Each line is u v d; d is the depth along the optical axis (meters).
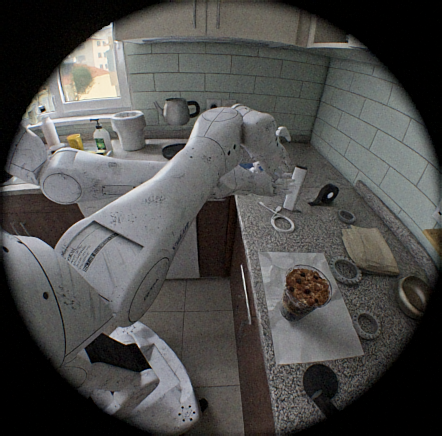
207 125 0.320
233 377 1.037
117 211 0.196
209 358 1.110
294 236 0.650
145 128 1.254
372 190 0.816
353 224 0.711
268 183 0.599
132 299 0.159
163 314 1.297
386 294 0.490
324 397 0.234
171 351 0.858
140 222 0.192
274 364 0.370
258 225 0.682
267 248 0.605
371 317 0.433
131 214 0.196
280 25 0.690
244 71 1.073
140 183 0.409
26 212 0.934
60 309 0.090
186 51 0.987
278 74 1.088
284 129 0.496
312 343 0.401
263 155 0.429
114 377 0.437
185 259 1.252
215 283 1.498
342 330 0.421
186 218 0.237
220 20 0.675
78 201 0.381
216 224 1.072
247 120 0.363
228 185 0.484
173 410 0.643
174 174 0.248
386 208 0.720
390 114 0.679
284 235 0.651
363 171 0.867
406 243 0.624
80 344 0.106
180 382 0.765
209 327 1.251
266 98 1.178
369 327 0.424
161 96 1.135
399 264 0.571
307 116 1.259
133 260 0.165
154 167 0.420
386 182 0.737
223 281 1.514
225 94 1.153
